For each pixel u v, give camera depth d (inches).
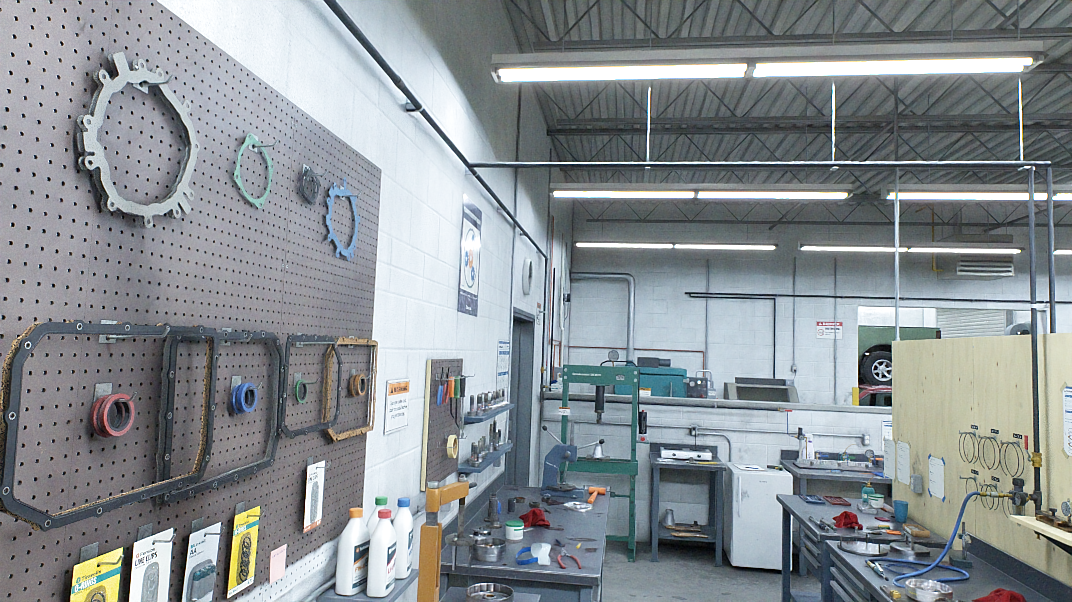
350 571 76.60
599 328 394.82
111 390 44.21
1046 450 115.82
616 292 395.20
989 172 312.69
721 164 126.54
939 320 662.57
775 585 220.82
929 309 693.42
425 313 115.05
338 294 78.44
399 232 101.06
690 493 264.28
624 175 320.78
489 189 152.64
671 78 129.36
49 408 39.48
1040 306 116.95
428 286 116.38
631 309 382.26
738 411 264.38
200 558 52.84
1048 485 115.03
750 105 240.98
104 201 42.67
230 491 57.90
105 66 43.00
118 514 45.10
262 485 63.01
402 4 99.76
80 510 38.87
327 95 76.09
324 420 74.43
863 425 257.67
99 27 42.44
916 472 167.03
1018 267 366.43
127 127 45.01
